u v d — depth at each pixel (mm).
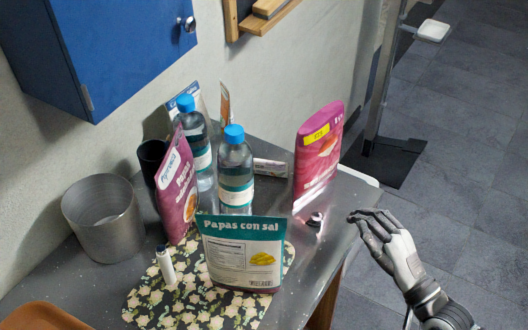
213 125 1147
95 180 895
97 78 663
